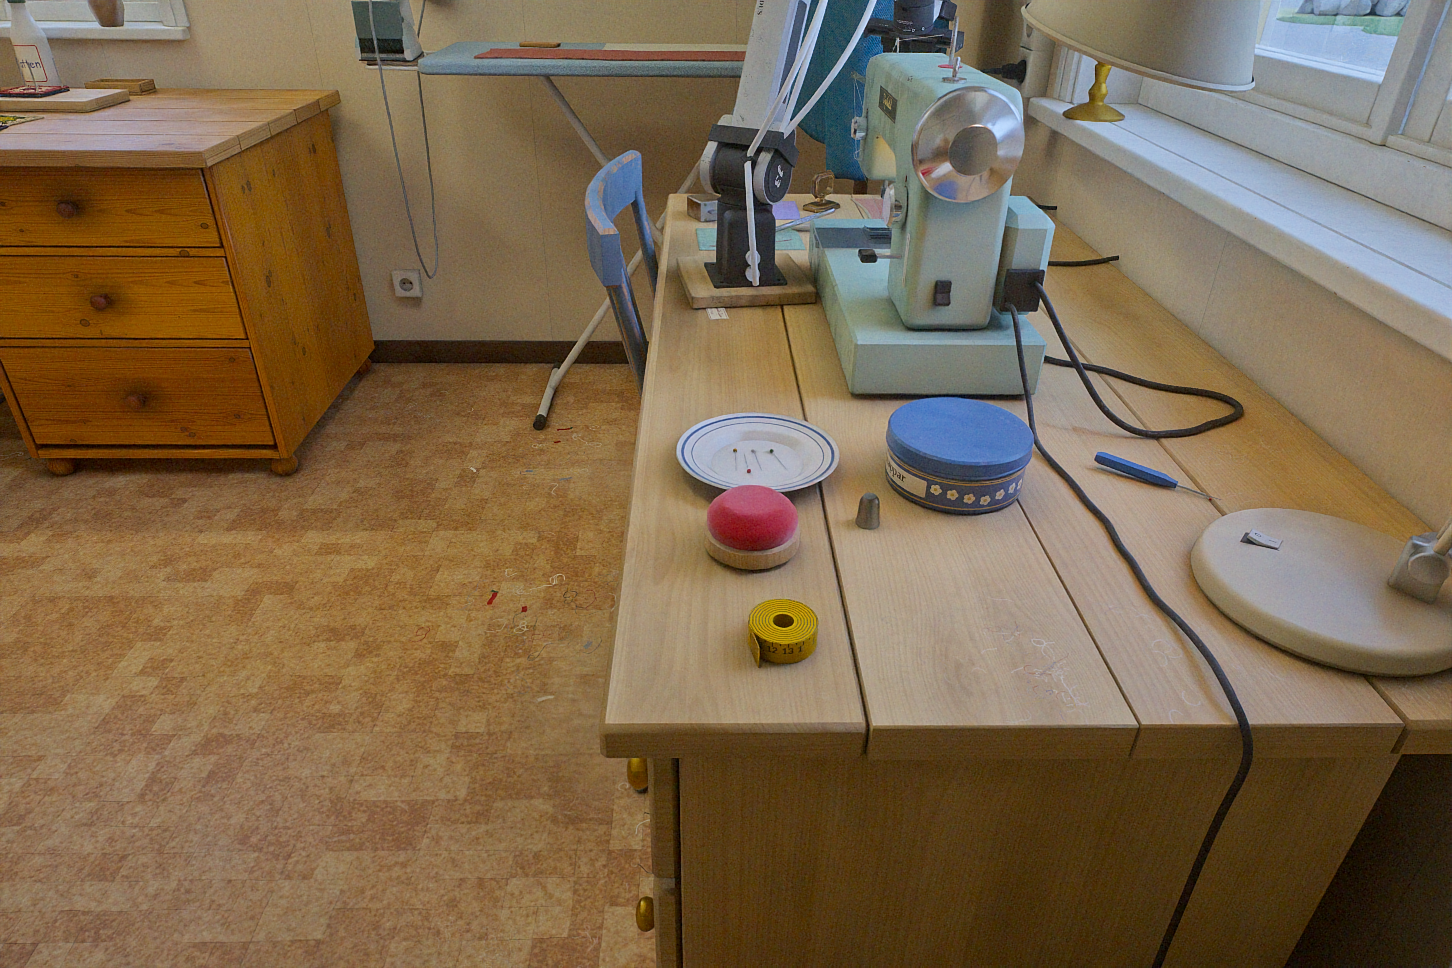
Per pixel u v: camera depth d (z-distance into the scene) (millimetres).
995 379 876
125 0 2369
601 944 1195
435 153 2463
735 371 943
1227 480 766
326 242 2355
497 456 2284
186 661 1642
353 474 2203
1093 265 1253
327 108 2287
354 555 1922
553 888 1264
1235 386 925
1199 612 617
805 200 1534
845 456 794
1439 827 716
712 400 885
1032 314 1091
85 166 1729
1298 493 750
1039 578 648
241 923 1215
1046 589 637
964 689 552
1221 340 1017
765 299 1100
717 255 1134
